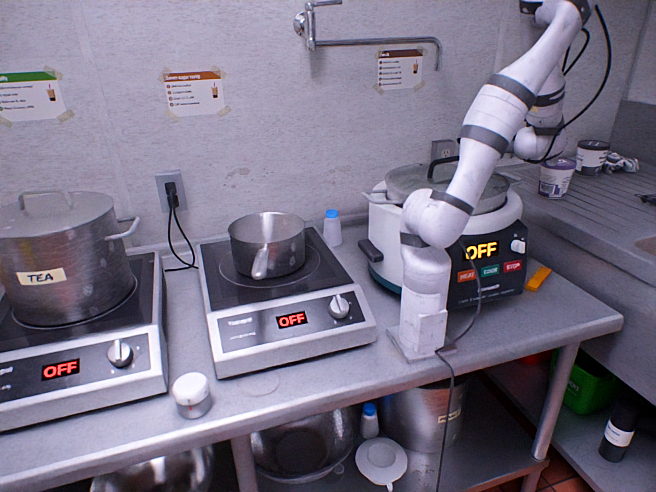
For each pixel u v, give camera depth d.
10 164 1.152
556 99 0.875
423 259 0.850
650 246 1.109
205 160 1.305
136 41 1.122
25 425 0.775
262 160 1.359
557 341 0.995
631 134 1.662
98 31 1.088
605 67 1.612
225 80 1.227
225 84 1.232
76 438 0.767
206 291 0.980
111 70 1.132
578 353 1.597
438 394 1.229
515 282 1.030
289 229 1.130
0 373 0.784
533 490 1.382
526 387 1.602
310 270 1.043
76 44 1.085
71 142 1.175
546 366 1.696
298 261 1.038
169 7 1.113
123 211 1.295
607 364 1.141
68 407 0.786
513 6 1.399
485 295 1.017
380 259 1.086
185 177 1.308
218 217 1.395
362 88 1.360
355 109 1.382
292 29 1.225
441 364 0.912
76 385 0.786
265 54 1.231
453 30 1.371
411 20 1.317
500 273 1.005
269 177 1.390
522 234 0.997
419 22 1.327
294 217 1.102
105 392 0.796
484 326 1.017
